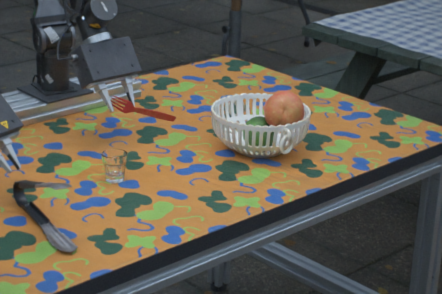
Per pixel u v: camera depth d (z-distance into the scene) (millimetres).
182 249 1720
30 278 1585
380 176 2077
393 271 3130
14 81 4759
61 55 2261
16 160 1783
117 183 1940
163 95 2441
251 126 2005
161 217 1806
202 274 3070
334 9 6312
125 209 1832
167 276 1733
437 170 2247
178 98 2423
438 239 2348
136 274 1659
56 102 2253
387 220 3471
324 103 2425
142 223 1781
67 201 1856
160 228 1765
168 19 5941
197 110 2348
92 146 2115
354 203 2057
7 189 1897
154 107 2357
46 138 2149
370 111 2382
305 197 1919
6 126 1786
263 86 2532
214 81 2557
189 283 3026
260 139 2013
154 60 5155
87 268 1621
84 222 1777
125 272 1640
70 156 2060
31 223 1766
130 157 2065
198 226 1777
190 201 1874
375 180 2068
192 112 2333
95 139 2153
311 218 1970
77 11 2042
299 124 2034
